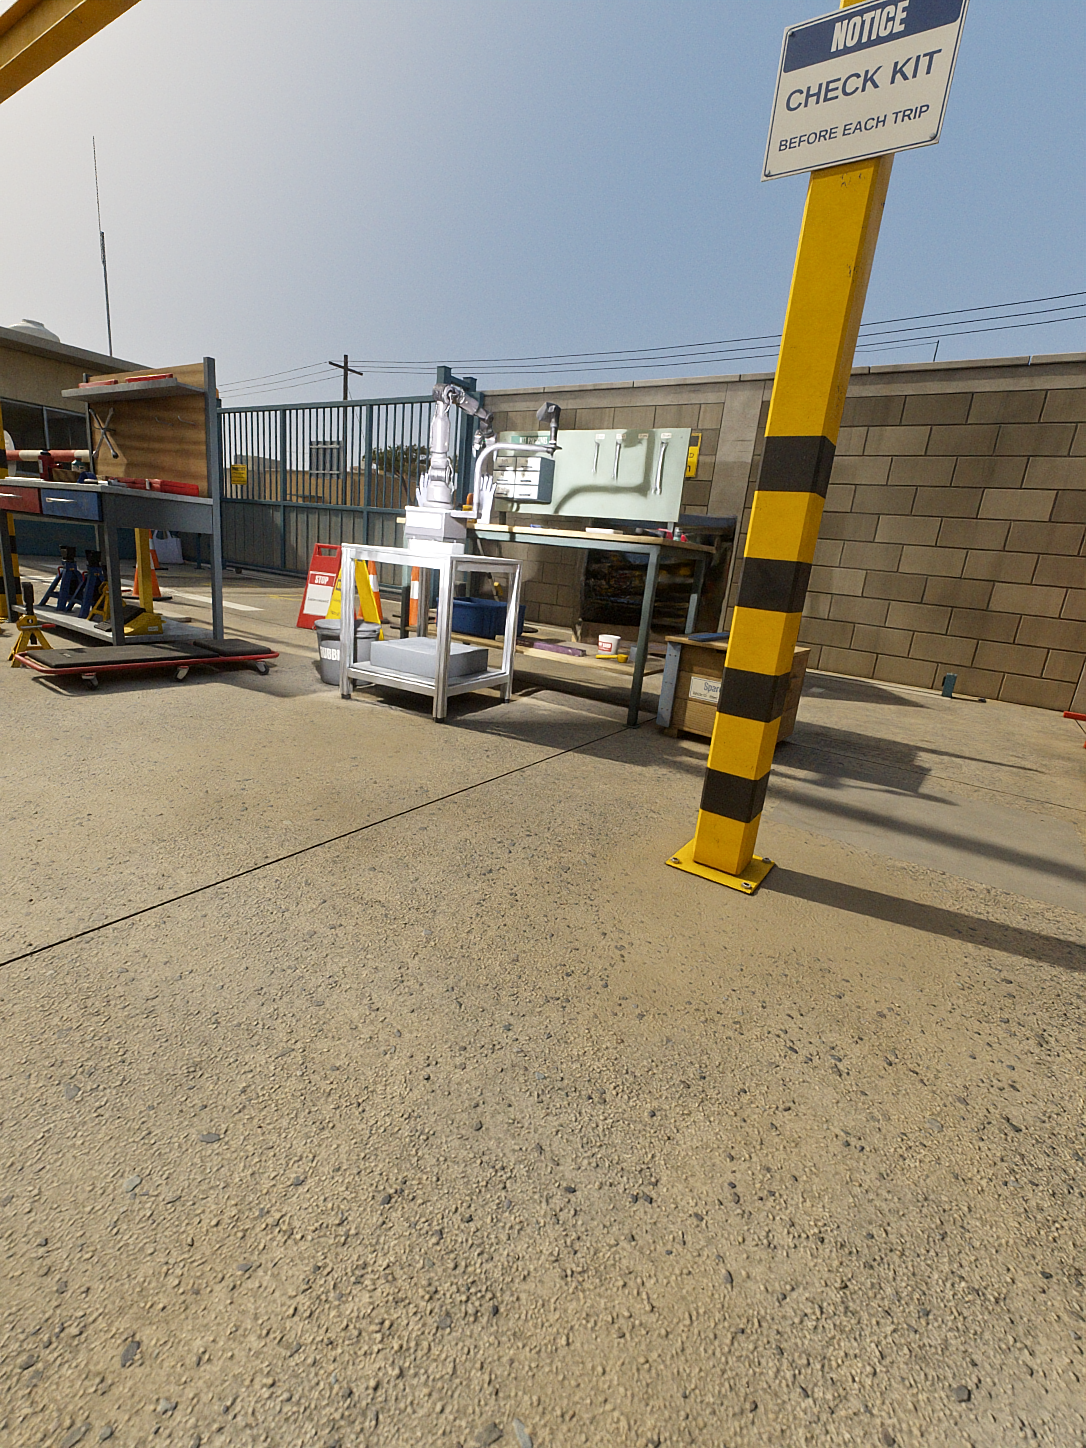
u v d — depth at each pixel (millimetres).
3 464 3713
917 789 2335
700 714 2622
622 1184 750
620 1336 603
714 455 5304
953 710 3971
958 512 4445
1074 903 1567
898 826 1956
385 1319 598
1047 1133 881
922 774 2531
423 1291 623
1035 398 4122
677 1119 845
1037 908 1523
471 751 2264
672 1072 922
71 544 8969
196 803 1637
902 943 1316
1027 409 4153
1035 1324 647
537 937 1213
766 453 1319
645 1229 702
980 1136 865
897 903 1480
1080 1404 586
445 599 2447
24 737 1974
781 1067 952
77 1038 879
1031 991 1197
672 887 1451
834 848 1749
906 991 1161
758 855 1659
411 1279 632
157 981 1001
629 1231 698
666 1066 932
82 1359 549
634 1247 682
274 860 1396
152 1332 572
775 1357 599
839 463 4800
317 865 1393
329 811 1667
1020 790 2449
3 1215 653
